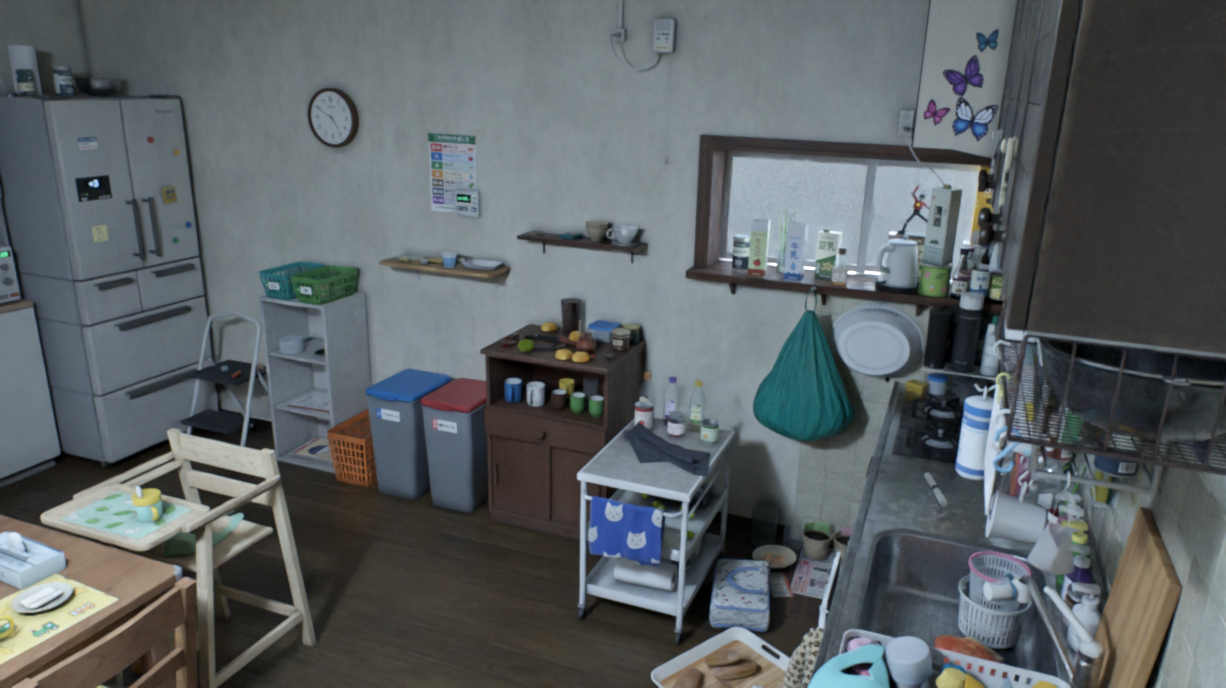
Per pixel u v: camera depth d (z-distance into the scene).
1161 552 1.544
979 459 1.452
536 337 3.820
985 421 1.432
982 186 1.951
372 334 4.433
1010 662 2.095
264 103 4.284
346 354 4.299
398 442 4.031
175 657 2.023
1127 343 0.949
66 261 3.999
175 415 4.600
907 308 3.421
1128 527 1.864
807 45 3.289
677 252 3.708
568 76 3.670
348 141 4.133
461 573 3.527
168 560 2.627
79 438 4.317
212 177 4.536
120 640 1.831
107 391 4.203
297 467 4.415
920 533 2.336
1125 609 1.651
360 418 4.443
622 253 3.802
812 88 3.325
